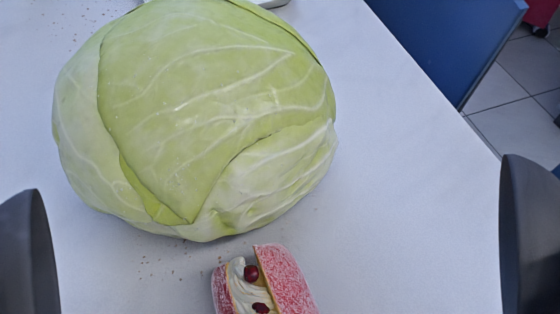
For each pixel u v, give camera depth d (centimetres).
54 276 10.3
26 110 43.4
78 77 27.9
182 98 25.6
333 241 36.2
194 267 34.2
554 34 179.6
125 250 34.8
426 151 42.6
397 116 45.3
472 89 51.4
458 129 44.6
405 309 33.0
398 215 38.0
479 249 36.4
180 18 28.3
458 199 39.3
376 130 44.0
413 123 44.8
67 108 27.7
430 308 33.1
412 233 37.0
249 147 27.0
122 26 28.8
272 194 28.3
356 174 40.5
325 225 37.1
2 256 6.9
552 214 7.1
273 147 27.4
